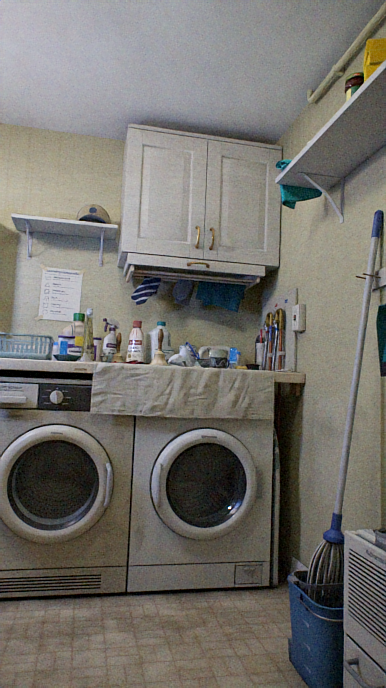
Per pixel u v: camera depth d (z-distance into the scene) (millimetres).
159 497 1950
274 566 2128
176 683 1411
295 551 2196
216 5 1779
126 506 2013
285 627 1777
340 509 1565
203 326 2787
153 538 2026
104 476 1958
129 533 2030
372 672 1131
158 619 1799
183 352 2203
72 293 2644
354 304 1832
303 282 2280
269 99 2332
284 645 1649
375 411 1661
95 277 2680
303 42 1948
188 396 2071
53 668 1461
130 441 2037
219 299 2670
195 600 1975
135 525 2015
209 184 2522
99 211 2522
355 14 1795
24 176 2643
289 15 1812
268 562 2122
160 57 2069
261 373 2151
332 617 1348
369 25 1762
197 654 1571
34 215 2441
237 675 1463
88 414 2010
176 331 2752
